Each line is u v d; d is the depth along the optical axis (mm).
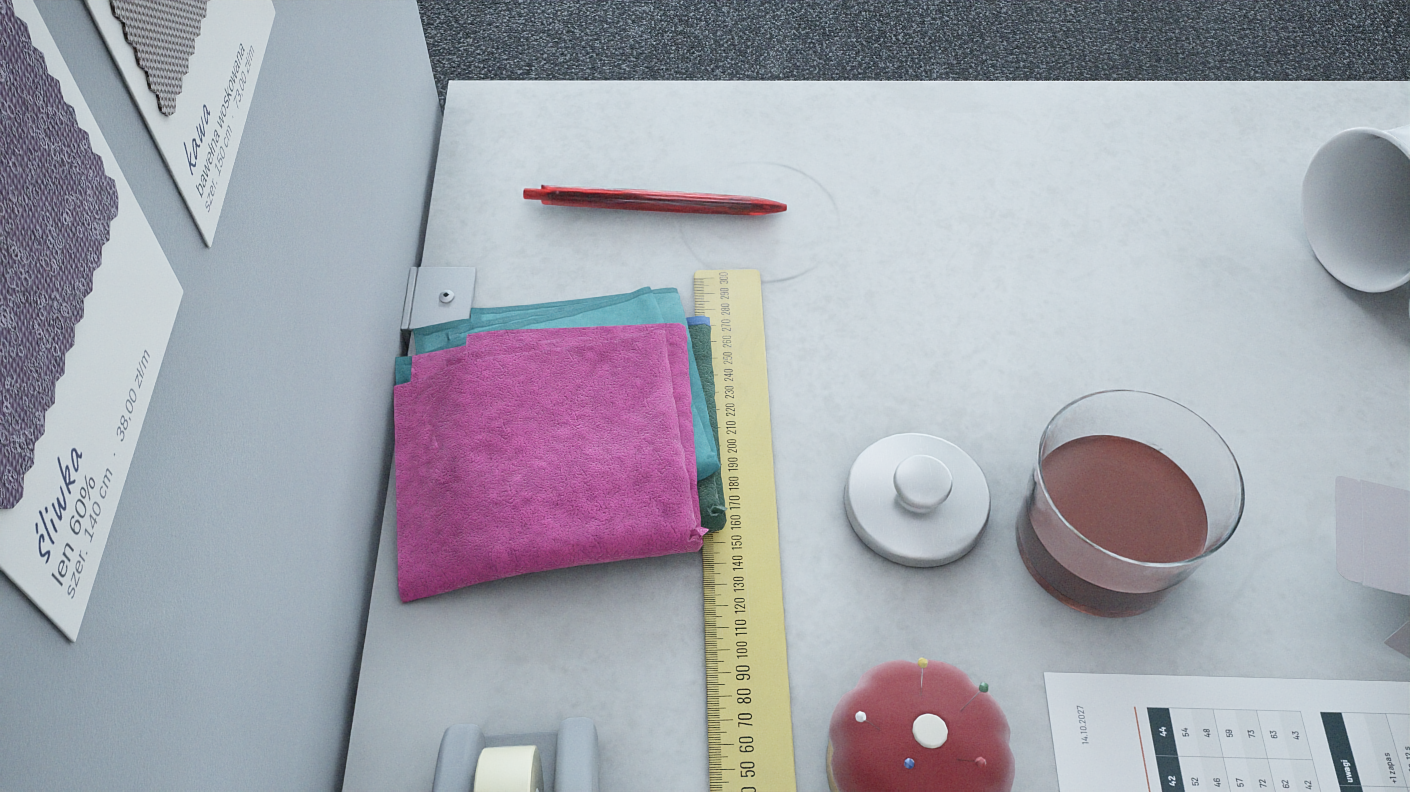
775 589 526
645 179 661
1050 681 507
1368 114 695
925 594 528
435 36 1823
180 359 339
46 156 264
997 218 649
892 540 530
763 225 644
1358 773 487
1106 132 685
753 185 660
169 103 327
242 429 386
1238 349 603
